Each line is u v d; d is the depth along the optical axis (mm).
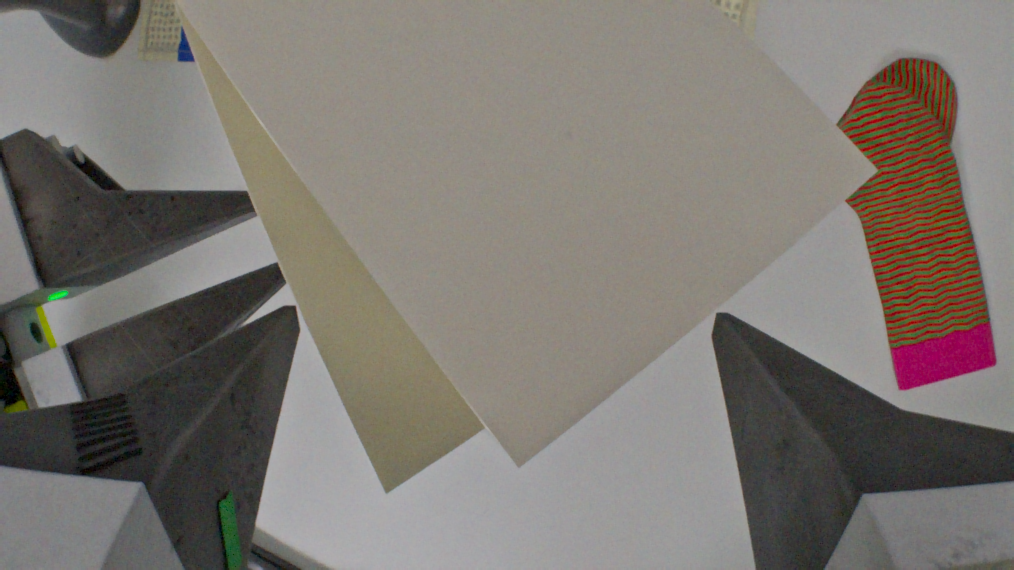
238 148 126
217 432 94
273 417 119
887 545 67
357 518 483
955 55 362
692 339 416
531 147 133
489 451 454
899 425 89
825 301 396
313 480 489
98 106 503
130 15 479
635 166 142
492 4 155
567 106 144
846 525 76
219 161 481
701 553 428
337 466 483
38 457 77
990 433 85
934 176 361
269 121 112
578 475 442
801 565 88
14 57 523
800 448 91
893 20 369
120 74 495
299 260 131
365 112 121
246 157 127
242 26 122
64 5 440
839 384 102
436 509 468
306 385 482
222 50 117
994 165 364
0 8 403
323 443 483
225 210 162
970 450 81
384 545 481
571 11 166
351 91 123
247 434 106
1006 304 369
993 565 64
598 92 151
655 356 116
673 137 153
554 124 139
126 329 150
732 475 419
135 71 492
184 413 89
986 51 357
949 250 370
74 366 146
